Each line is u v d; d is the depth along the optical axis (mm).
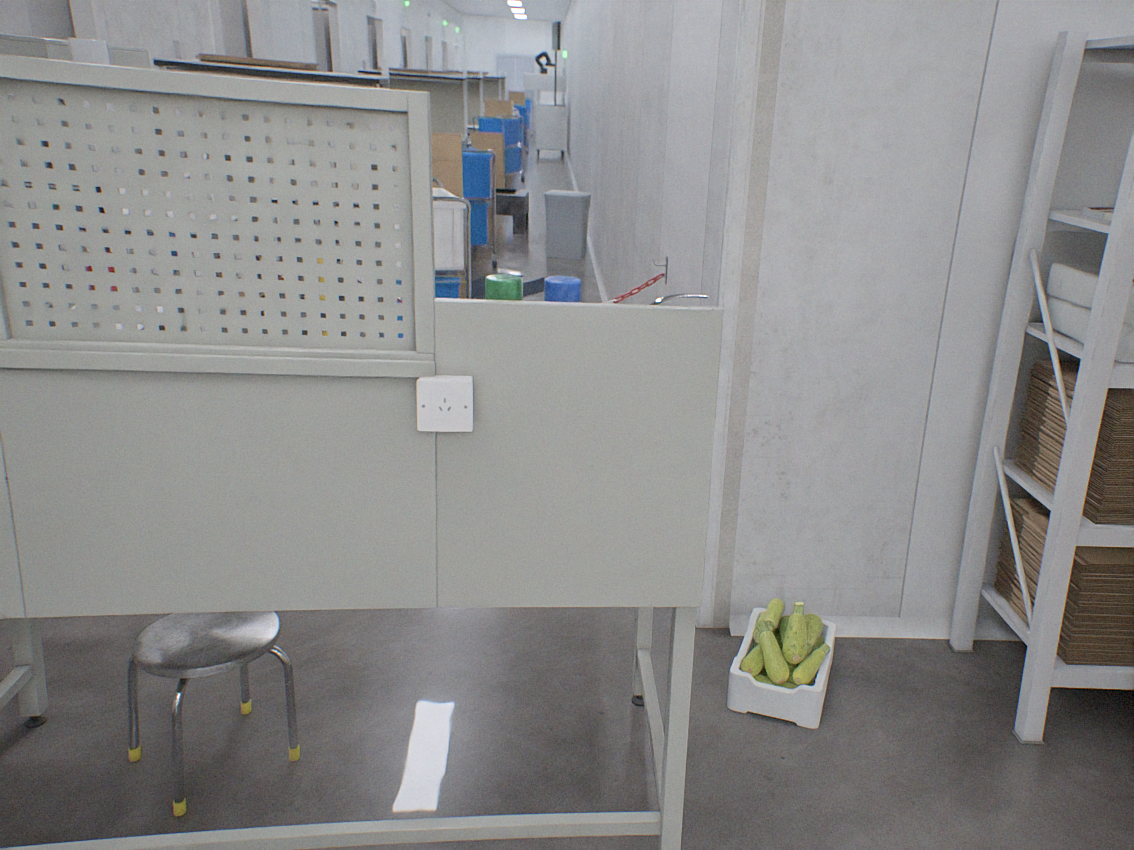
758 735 2594
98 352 1622
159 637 2320
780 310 2784
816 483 2959
